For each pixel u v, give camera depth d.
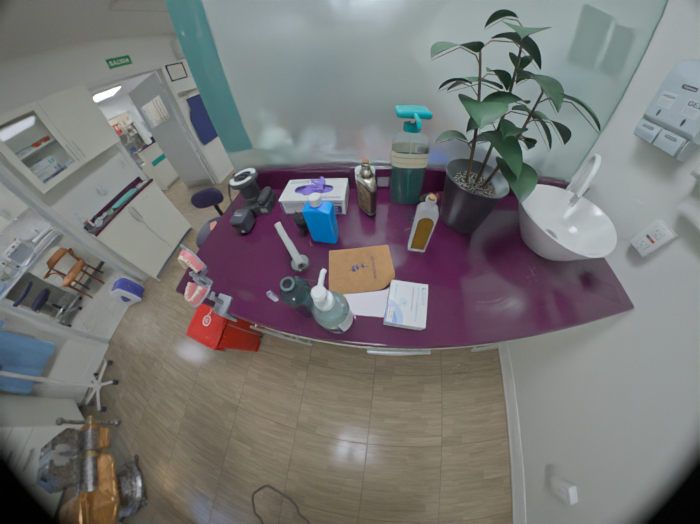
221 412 0.690
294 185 0.667
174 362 0.877
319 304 0.261
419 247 0.483
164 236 1.528
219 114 0.551
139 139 3.486
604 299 0.261
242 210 0.593
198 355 0.952
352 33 0.353
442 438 0.570
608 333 0.264
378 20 0.321
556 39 0.224
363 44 0.373
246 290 0.453
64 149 0.565
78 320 0.899
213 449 0.507
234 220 0.560
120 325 0.998
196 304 0.317
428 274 0.449
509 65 0.324
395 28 0.331
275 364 0.966
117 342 0.870
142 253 1.245
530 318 0.309
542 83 0.190
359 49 0.384
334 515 0.311
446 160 0.602
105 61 0.683
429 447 0.547
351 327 0.376
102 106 1.805
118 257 1.122
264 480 0.428
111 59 0.727
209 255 0.547
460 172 0.511
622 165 0.275
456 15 0.274
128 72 0.940
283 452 0.563
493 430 0.526
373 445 0.597
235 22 0.320
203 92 0.481
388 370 0.916
